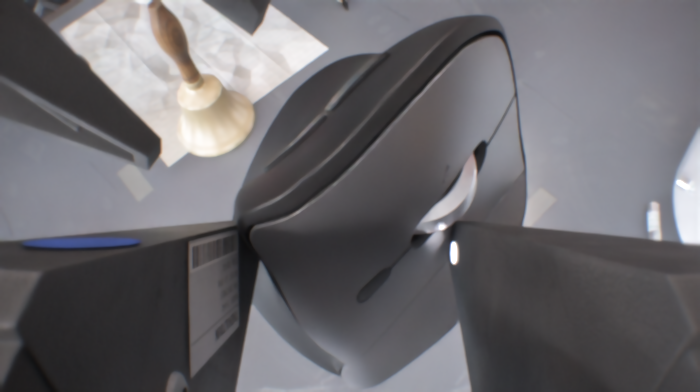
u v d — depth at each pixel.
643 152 0.486
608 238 0.072
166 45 0.447
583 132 0.504
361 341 0.125
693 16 0.561
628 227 0.452
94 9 0.684
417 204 0.103
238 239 0.107
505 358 0.080
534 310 0.067
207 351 0.082
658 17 0.565
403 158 0.094
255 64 0.595
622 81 0.528
